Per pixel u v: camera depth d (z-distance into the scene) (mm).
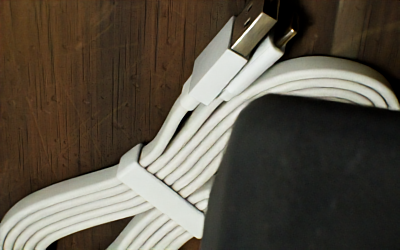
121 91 301
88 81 300
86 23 288
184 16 283
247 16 271
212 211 82
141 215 323
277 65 286
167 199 312
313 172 71
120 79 298
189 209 313
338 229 70
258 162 72
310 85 282
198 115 291
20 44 295
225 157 77
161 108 303
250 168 72
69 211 323
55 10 286
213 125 295
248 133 73
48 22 289
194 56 291
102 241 341
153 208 318
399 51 282
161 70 295
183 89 289
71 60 296
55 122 311
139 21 285
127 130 310
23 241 333
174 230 322
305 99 74
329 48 284
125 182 309
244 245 70
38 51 296
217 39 281
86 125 311
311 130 72
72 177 325
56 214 325
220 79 275
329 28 279
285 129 72
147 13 283
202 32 285
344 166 72
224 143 299
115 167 315
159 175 308
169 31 286
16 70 301
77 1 283
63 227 328
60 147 317
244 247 70
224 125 294
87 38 291
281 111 73
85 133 313
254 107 74
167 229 321
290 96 74
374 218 71
